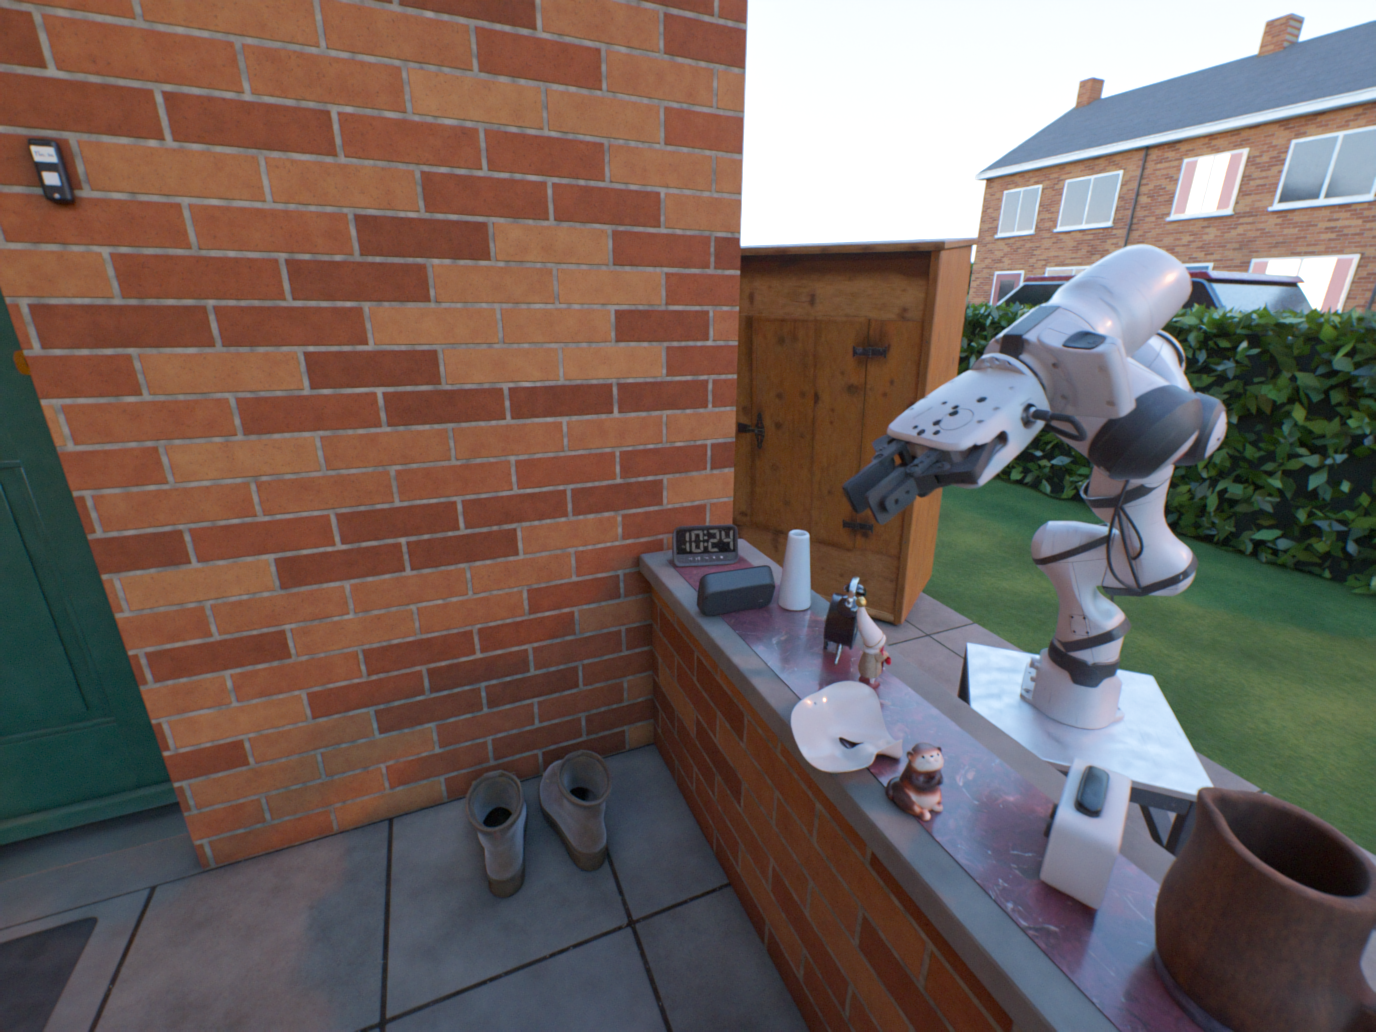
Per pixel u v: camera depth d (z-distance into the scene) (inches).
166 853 51.82
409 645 51.57
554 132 44.30
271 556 45.28
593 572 56.51
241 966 43.23
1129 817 57.11
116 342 38.10
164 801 55.00
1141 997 21.23
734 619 45.97
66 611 49.11
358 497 46.45
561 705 59.53
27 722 50.33
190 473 41.71
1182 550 41.71
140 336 38.48
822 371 81.59
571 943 45.16
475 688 55.26
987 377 20.92
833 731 33.76
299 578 46.51
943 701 37.01
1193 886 20.12
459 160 42.48
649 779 60.67
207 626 44.98
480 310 45.92
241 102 37.06
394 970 43.14
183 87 35.85
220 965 43.27
